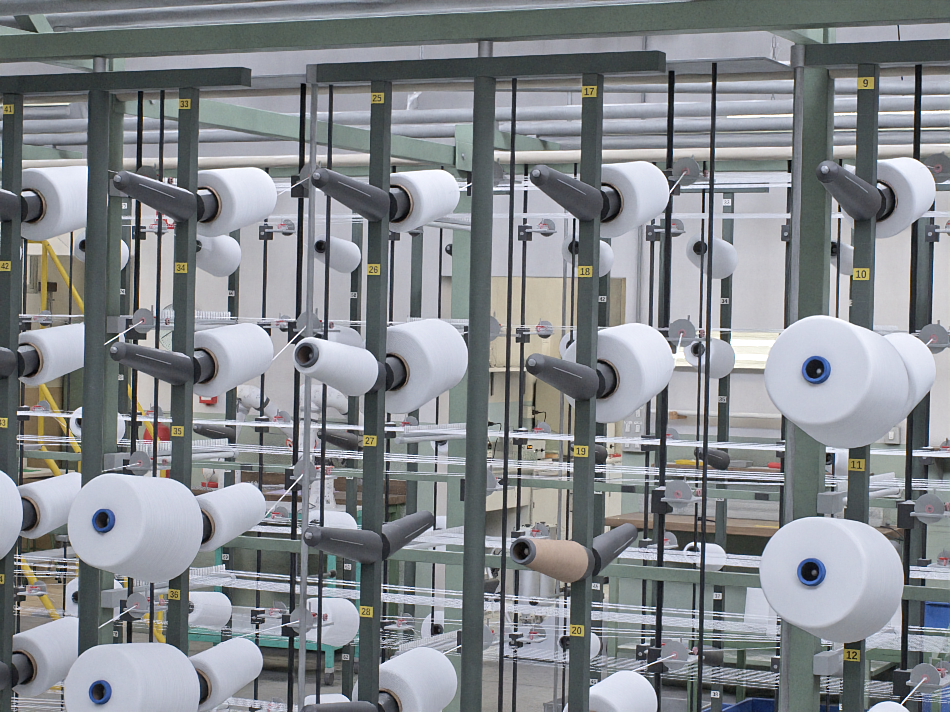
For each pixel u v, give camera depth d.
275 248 12.227
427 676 3.463
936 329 3.387
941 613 10.126
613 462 15.548
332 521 6.200
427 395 3.417
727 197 5.854
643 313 11.239
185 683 3.429
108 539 3.350
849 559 2.836
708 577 3.572
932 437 10.567
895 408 2.918
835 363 2.843
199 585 4.479
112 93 4.194
